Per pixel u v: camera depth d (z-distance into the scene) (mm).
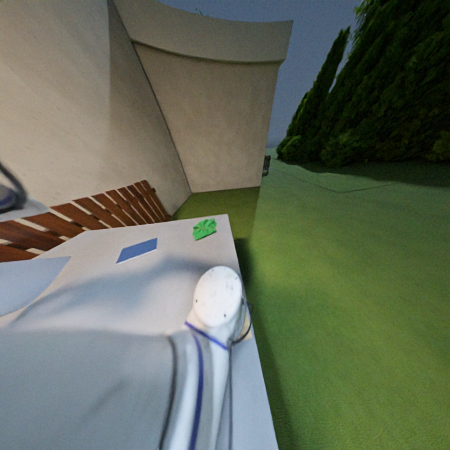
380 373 972
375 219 2346
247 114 2947
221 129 3012
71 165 1322
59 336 101
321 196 3317
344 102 6578
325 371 942
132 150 1881
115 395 111
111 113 1707
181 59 2399
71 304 598
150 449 135
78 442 95
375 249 1780
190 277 637
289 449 789
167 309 530
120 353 120
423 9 5094
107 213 1238
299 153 7288
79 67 1540
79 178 1352
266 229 2202
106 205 1234
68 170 1302
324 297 1269
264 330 1065
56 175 1244
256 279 1414
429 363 1042
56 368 92
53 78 1360
